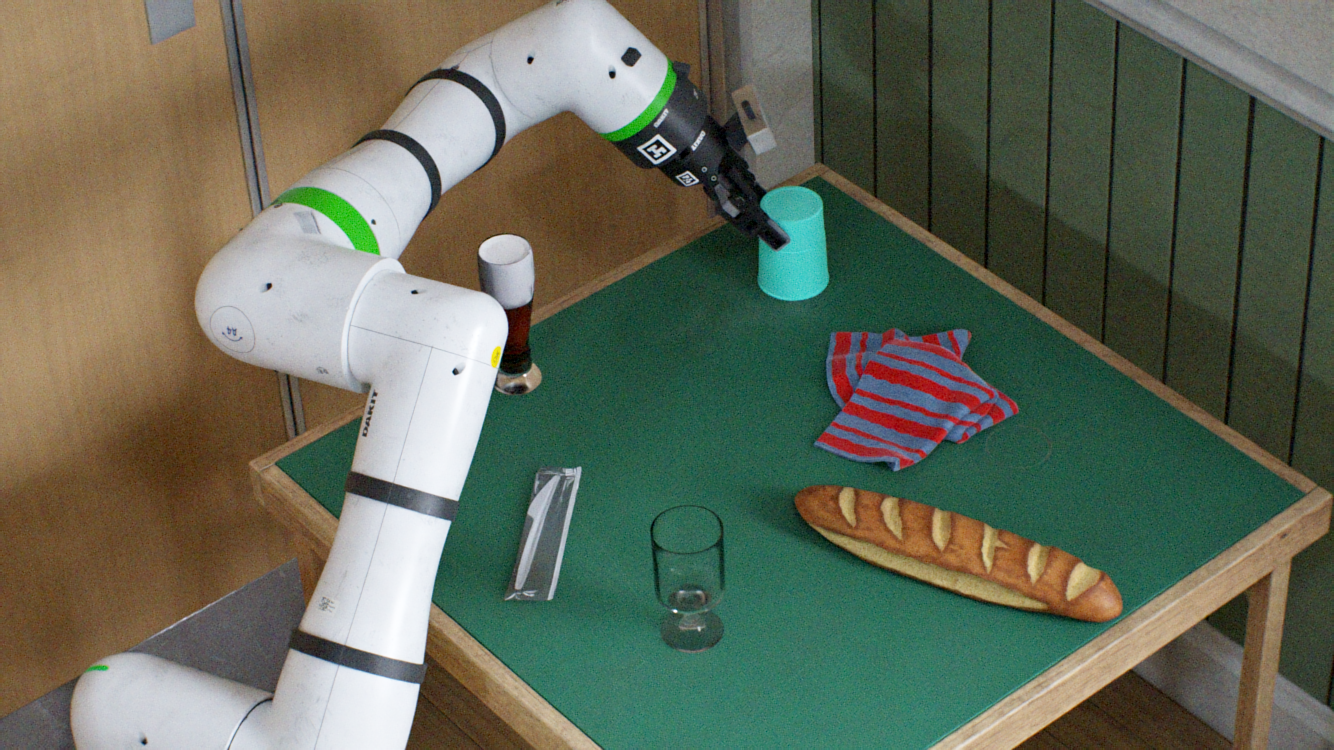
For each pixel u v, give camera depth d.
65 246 3.233
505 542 2.978
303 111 3.361
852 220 3.352
